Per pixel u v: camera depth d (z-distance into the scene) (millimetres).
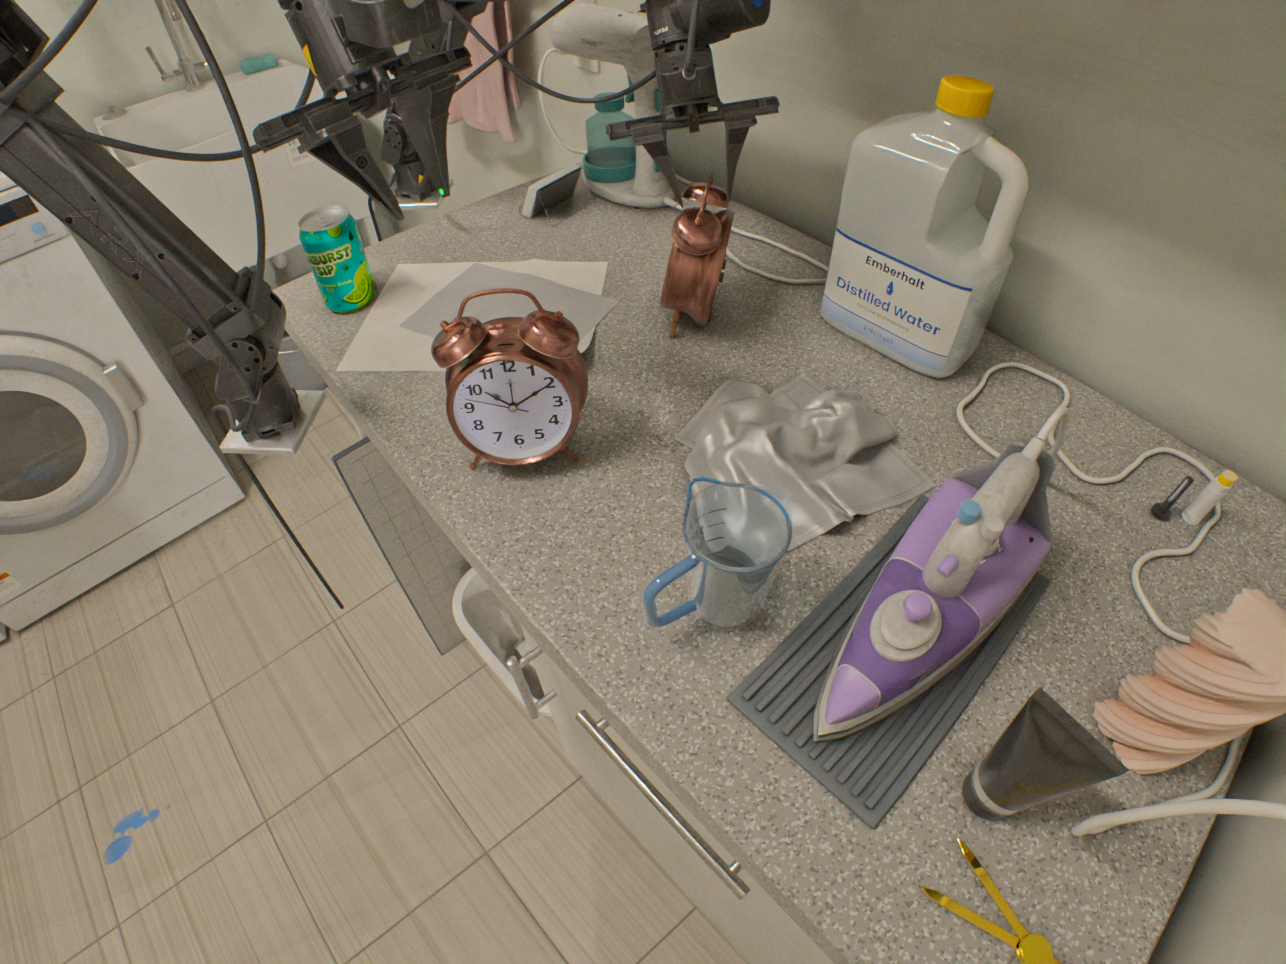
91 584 1542
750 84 805
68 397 1242
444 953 1059
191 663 1432
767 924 647
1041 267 645
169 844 1165
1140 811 269
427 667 1433
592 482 580
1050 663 453
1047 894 353
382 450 639
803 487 536
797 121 784
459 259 832
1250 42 416
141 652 1448
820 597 500
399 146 851
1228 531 524
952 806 392
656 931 1082
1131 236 558
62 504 1351
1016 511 450
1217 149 468
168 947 1045
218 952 1045
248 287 534
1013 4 528
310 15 365
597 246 840
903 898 358
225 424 1968
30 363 1148
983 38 565
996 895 351
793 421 601
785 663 461
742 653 472
